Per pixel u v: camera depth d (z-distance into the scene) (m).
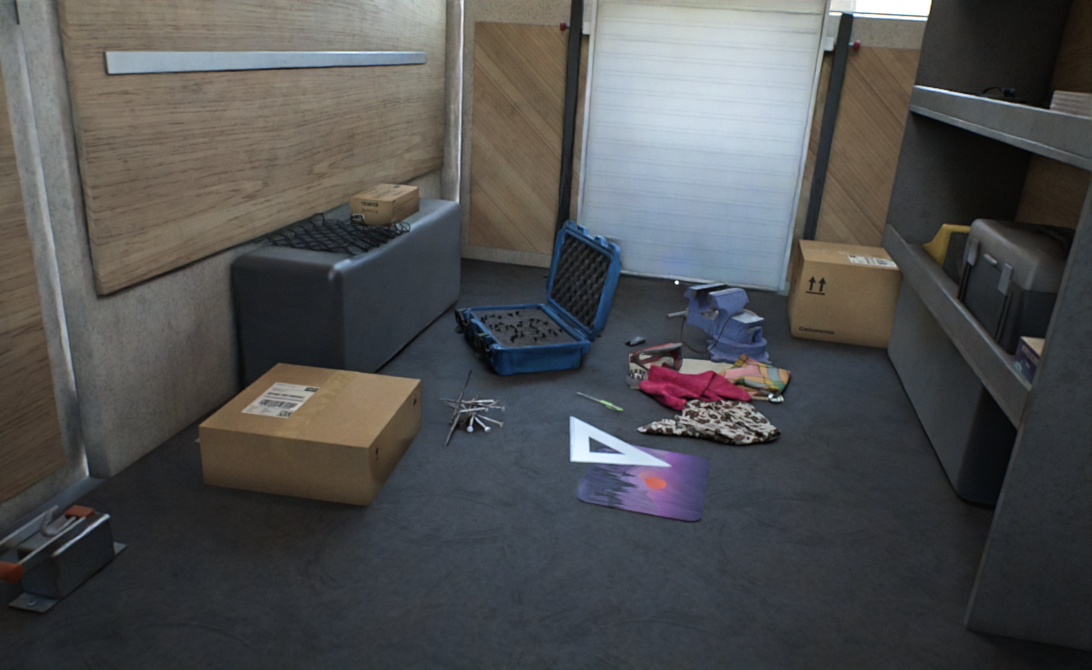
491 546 1.436
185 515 1.465
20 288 1.374
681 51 2.865
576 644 1.215
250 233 1.904
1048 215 2.041
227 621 1.214
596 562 1.411
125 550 1.358
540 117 3.092
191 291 1.739
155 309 1.633
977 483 1.653
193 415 1.803
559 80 3.034
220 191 1.769
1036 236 1.615
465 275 3.040
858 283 2.516
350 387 1.731
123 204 1.487
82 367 1.494
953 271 1.972
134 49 1.464
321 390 1.706
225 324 1.878
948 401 1.809
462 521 1.504
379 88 2.492
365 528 1.463
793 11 2.748
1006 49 2.143
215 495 1.533
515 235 3.264
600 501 1.596
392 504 1.543
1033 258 1.430
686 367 2.293
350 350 1.921
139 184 1.521
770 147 2.905
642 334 2.545
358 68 2.337
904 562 1.468
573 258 2.380
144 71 1.486
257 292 1.862
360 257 1.932
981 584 1.272
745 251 3.039
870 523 1.586
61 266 1.431
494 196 3.230
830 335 2.586
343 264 1.855
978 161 2.243
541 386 2.113
